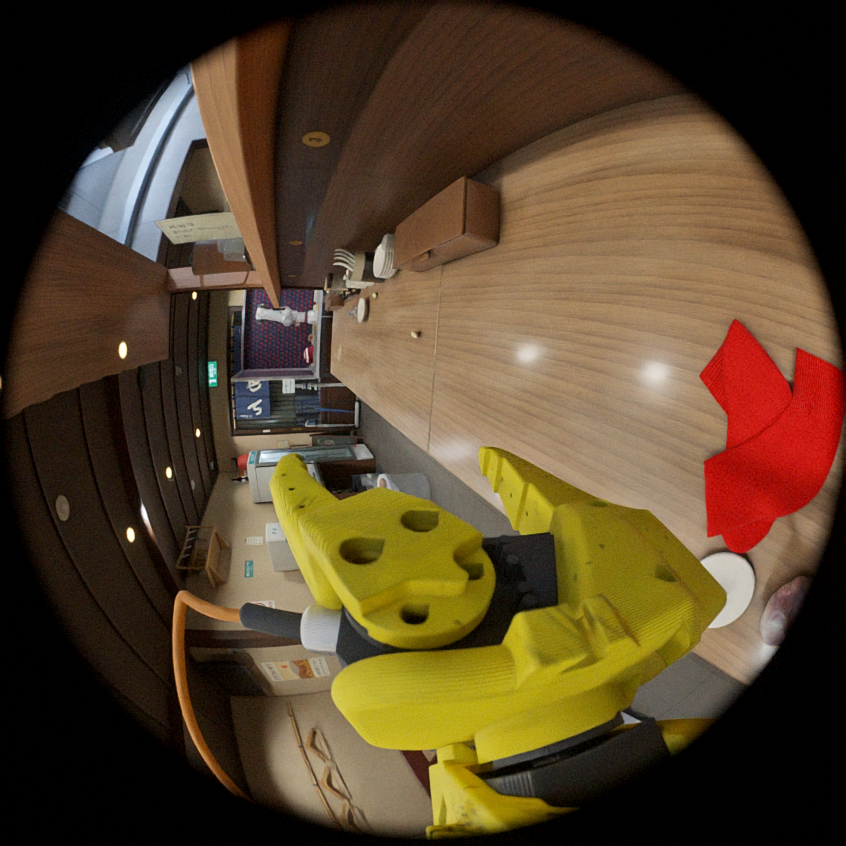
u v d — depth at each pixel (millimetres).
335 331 1574
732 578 107
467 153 321
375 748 1425
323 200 496
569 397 289
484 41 94
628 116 131
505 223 346
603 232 219
